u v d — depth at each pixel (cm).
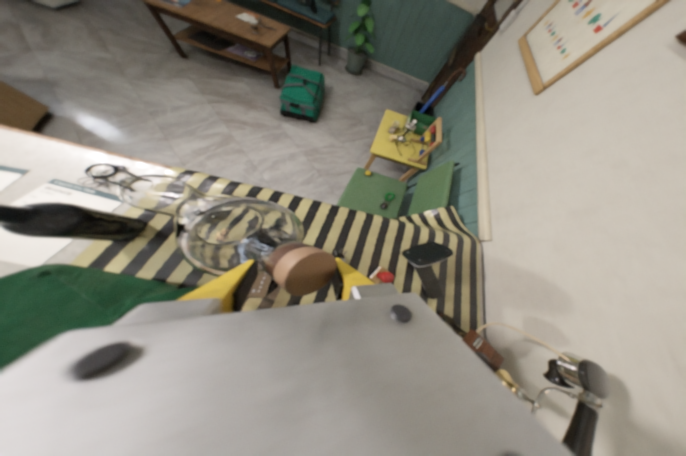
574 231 40.6
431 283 46.7
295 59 212.6
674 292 27.0
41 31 142.0
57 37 143.6
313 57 223.6
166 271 35.7
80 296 31.2
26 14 144.5
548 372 28.0
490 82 100.1
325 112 190.4
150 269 35.2
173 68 161.3
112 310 31.1
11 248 31.4
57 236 26.0
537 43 76.1
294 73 165.8
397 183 116.2
